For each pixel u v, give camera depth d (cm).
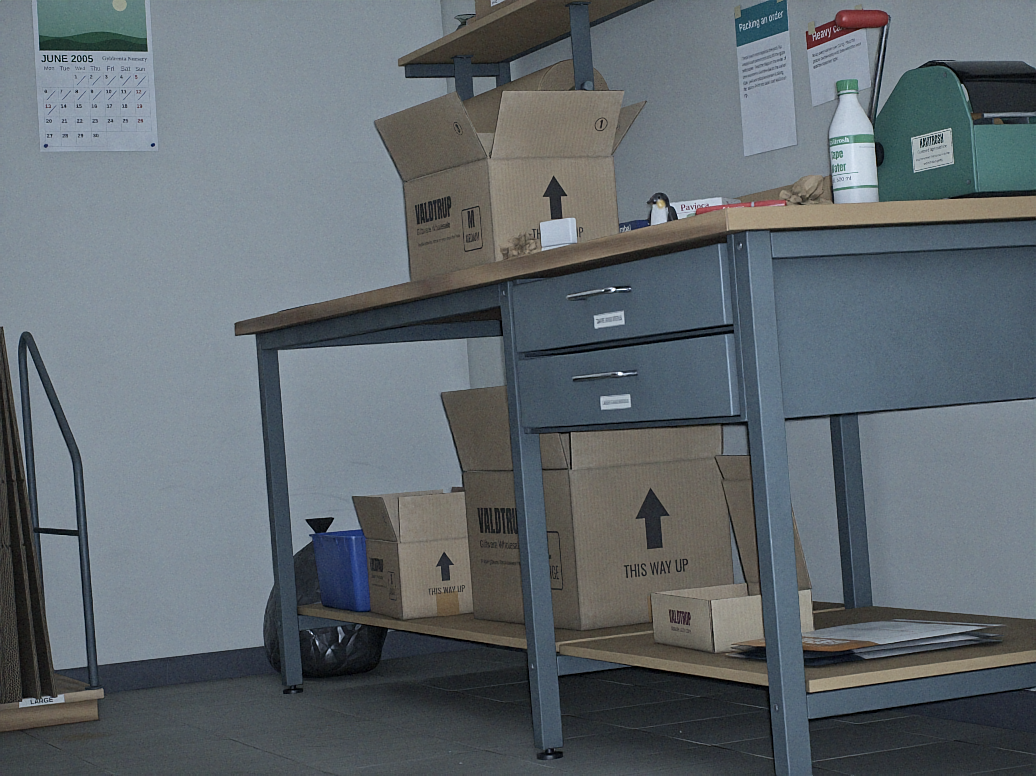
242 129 596.0
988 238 347.0
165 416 584.7
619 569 435.1
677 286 347.9
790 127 458.2
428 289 431.9
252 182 596.5
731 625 376.1
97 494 576.9
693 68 493.6
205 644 586.4
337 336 494.9
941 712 421.0
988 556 406.8
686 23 495.1
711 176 489.4
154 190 586.0
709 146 489.4
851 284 341.8
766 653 332.9
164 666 580.5
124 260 582.2
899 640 351.4
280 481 542.9
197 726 493.8
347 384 604.6
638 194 520.9
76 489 518.4
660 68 507.3
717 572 444.3
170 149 588.1
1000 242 347.8
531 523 408.8
